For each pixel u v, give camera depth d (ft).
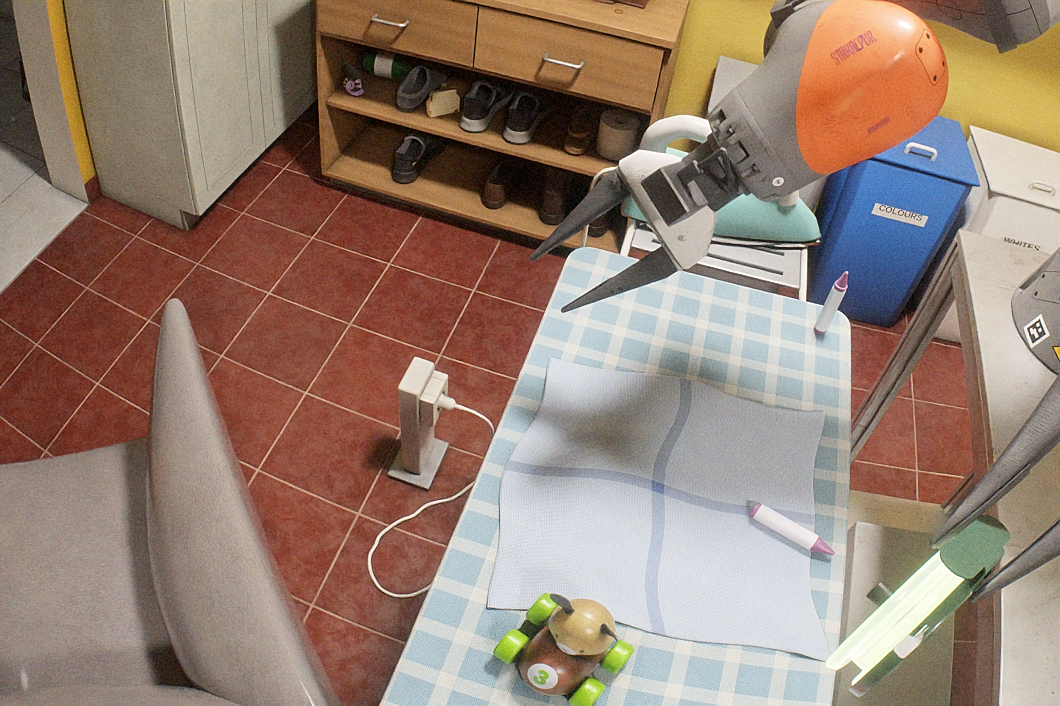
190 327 3.129
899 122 1.910
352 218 7.420
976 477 2.559
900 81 1.846
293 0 7.470
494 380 6.055
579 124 7.366
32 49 5.933
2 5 9.655
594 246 7.244
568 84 6.310
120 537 2.745
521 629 1.783
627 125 6.942
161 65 5.812
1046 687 1.588
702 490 2.259
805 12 2.055
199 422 2.668
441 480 5.172
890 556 4.109
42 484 2.838
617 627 1.822
